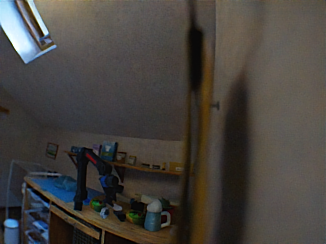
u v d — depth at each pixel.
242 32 0.204
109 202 0.699
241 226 0.165
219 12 0.379
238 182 0.225
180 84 0.766
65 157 1.537
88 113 1.215
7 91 1.292
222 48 0.405
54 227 0.721
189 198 1.051
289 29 0.080
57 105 1.239
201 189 0.153
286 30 0.085
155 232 0.629
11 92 1.293
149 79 0.782
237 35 0.235
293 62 0.084
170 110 0.954
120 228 0.615
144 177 1.215
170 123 1.072
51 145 1.676
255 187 0.151
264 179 0.131
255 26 0.148
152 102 0.928
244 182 0.195
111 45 0.649
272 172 0.116
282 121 0.107
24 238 0.688
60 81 0.939
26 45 0.808
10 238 0.610
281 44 0.098
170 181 1.145
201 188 0.154
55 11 0.509
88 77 0.856
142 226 0.685
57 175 1.362
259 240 0.103
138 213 0.721
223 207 0.306
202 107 0.197
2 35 0.617
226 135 0.371
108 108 1.085
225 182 0.329
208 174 0.776
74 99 1.088
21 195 1.373
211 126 0.785
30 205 0.812
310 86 0.067
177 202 0.959
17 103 1.464
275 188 0.104
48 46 0.922
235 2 0.208
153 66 0.709
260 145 0.154
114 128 1.326
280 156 0.105
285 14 0.080
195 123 1.010
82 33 0.609
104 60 0.730
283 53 0.097
